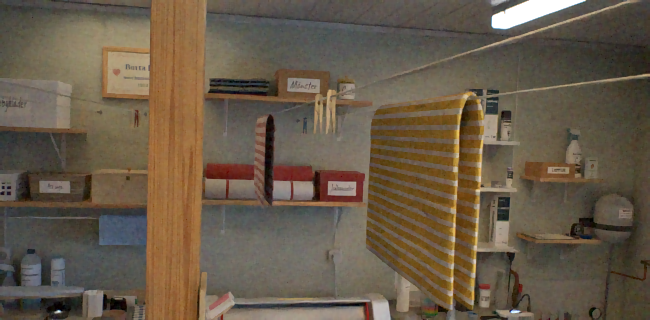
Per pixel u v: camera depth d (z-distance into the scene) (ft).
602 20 8.514
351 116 9.624
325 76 8.675
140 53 8.878
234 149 9.302
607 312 10.840
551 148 10.364
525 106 10.206
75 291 8.251
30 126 7.906
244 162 9.348
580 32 9.485
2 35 8.532
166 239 3.442
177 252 3.460
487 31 9.713
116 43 8.840
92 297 8.223
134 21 8.866
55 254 8.906
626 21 8.519
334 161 9.627
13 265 8.567
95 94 8.839
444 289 3.044
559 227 10.515
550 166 9.743
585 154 10.502
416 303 9.818
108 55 8.793
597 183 10.593
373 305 8.474
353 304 9.113
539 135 10.300
